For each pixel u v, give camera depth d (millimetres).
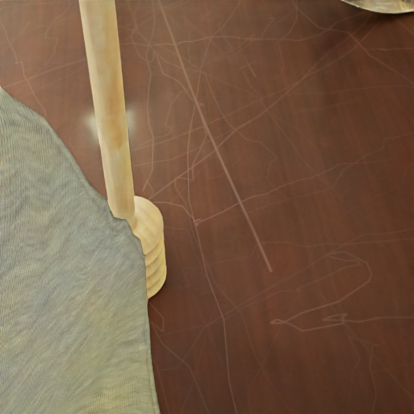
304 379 163
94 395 153
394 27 241
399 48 234
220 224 196
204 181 207
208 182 207
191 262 189
